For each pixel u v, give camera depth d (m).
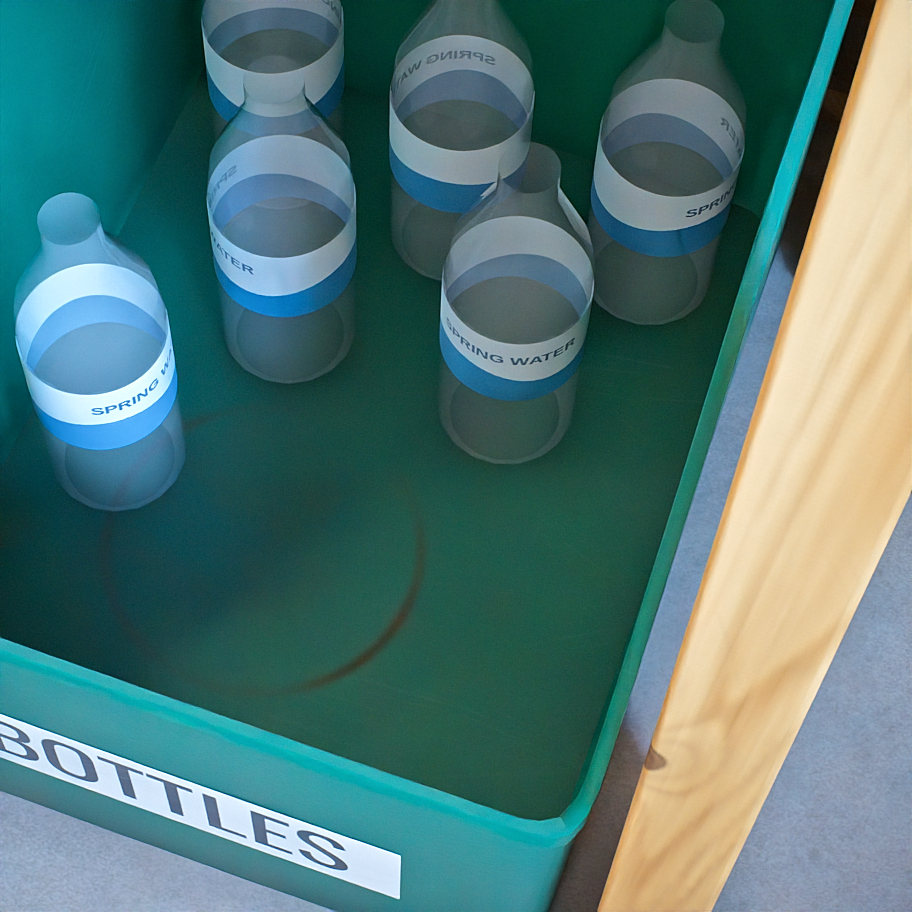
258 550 1.054
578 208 1.144
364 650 1.033
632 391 1.097
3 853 0.988
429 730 1.016
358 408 1.089
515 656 1.033
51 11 0.958
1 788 0.993
